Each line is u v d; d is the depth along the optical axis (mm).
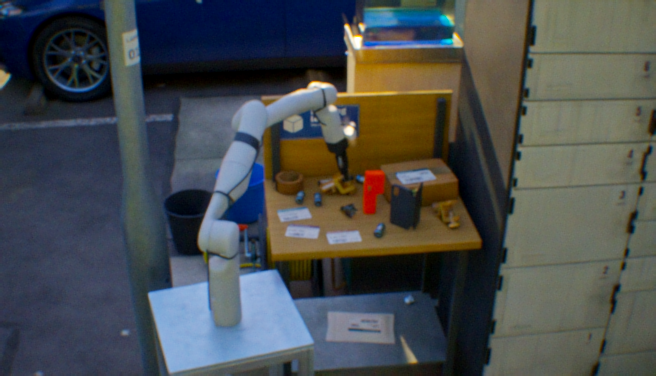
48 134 5365
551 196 2439
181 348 2258
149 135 5347
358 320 3109
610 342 2786
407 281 3705
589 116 2315
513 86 2318
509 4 2301
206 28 5665
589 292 2650
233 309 2325
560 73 2236
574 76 2245
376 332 3045
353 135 2710
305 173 2980
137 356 3430
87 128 5446
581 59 2222
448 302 3214
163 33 5644
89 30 5569
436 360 2923
